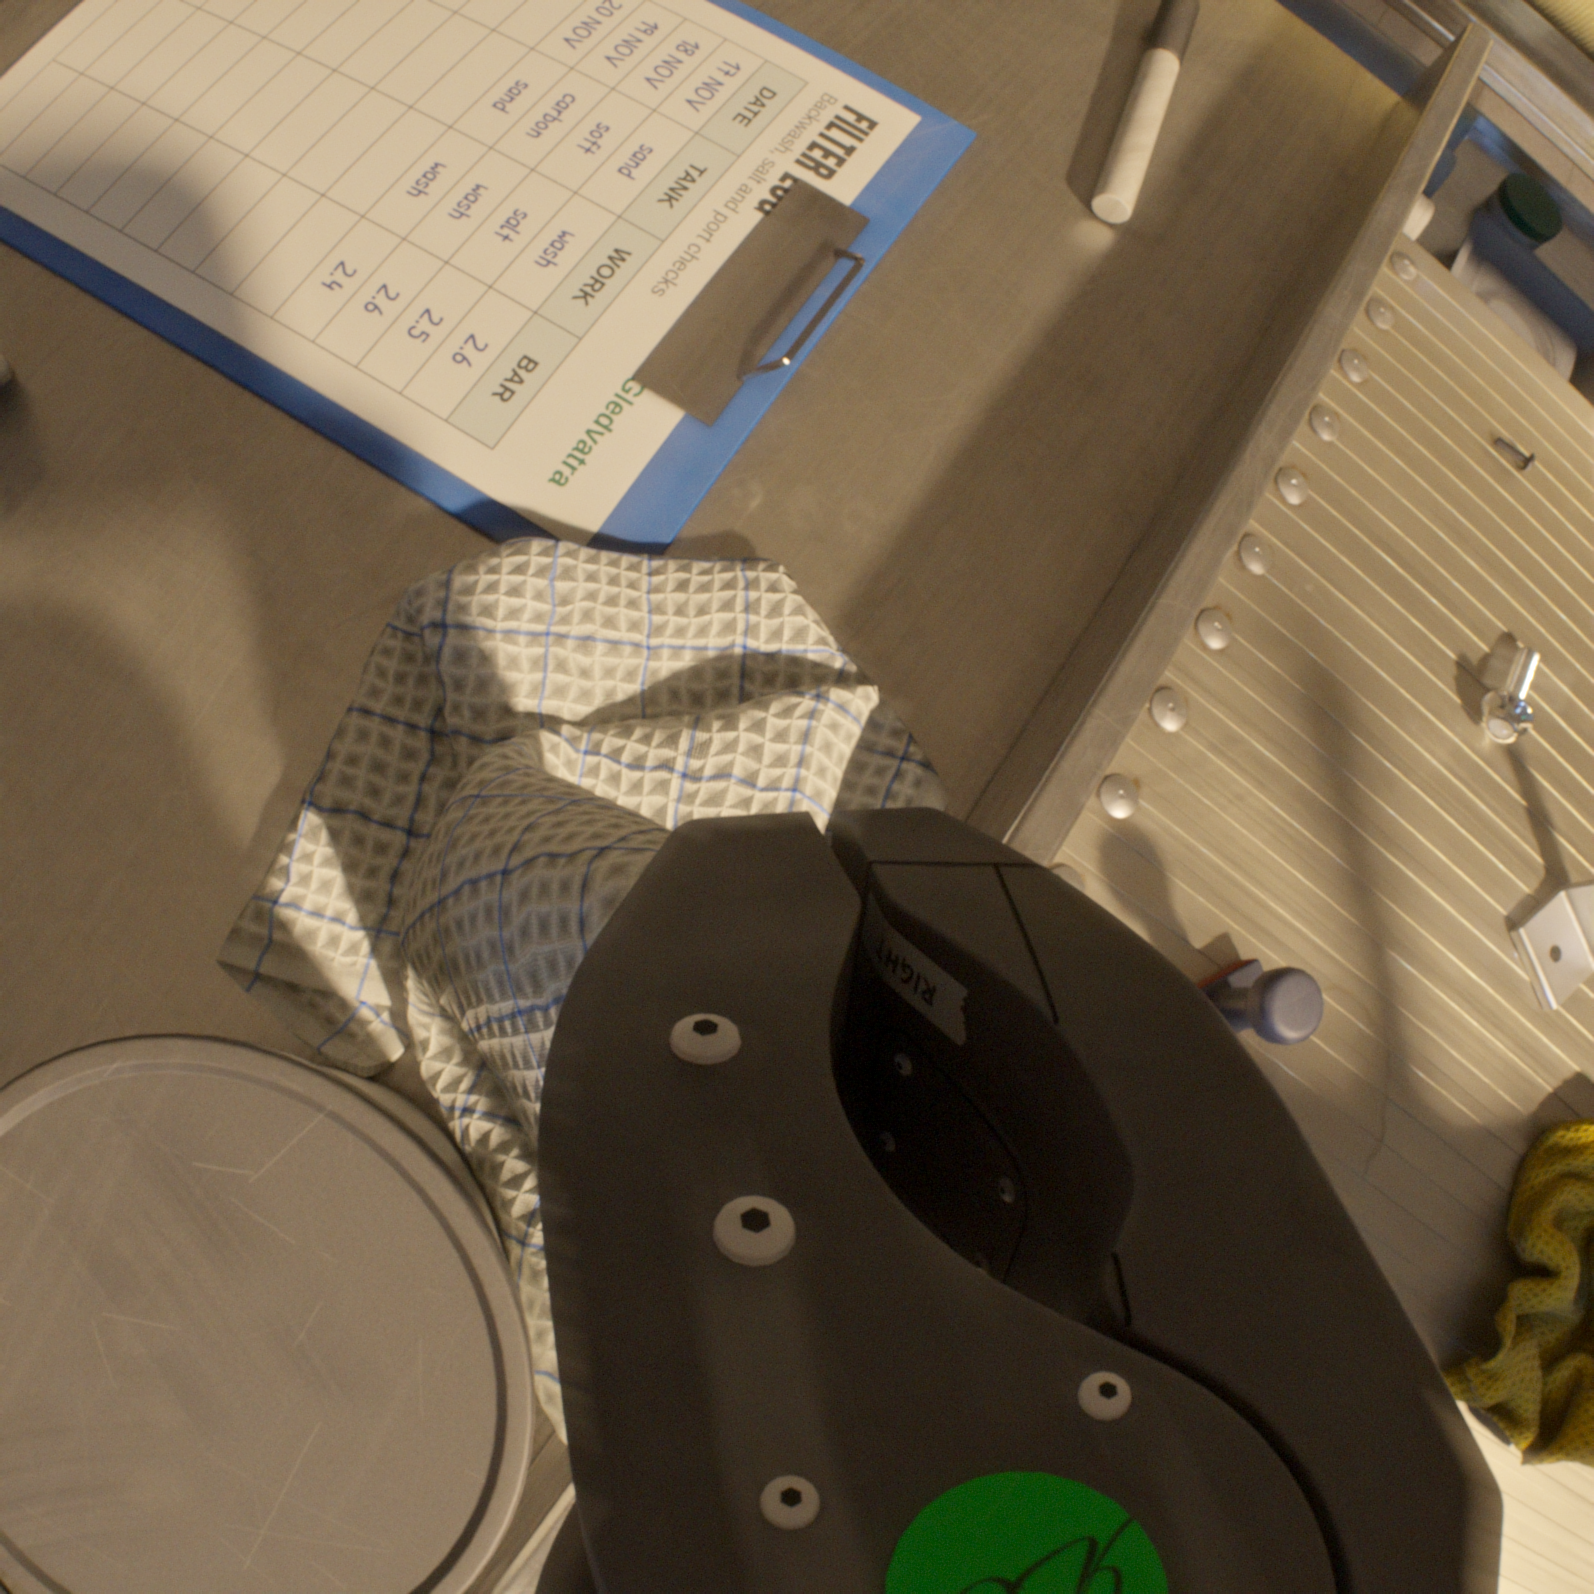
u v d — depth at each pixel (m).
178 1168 0.207
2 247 0.343
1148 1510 0.072
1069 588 0.388
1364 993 0.463
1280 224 0.434
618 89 0.386
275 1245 0.208
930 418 0.390
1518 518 0.519
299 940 0.320
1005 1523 0.071
